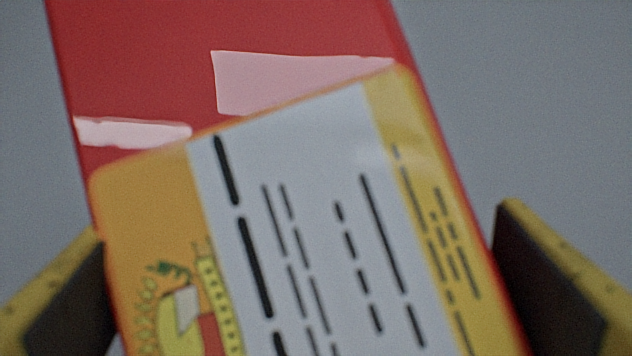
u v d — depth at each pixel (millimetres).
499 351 77
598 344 64
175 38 92
